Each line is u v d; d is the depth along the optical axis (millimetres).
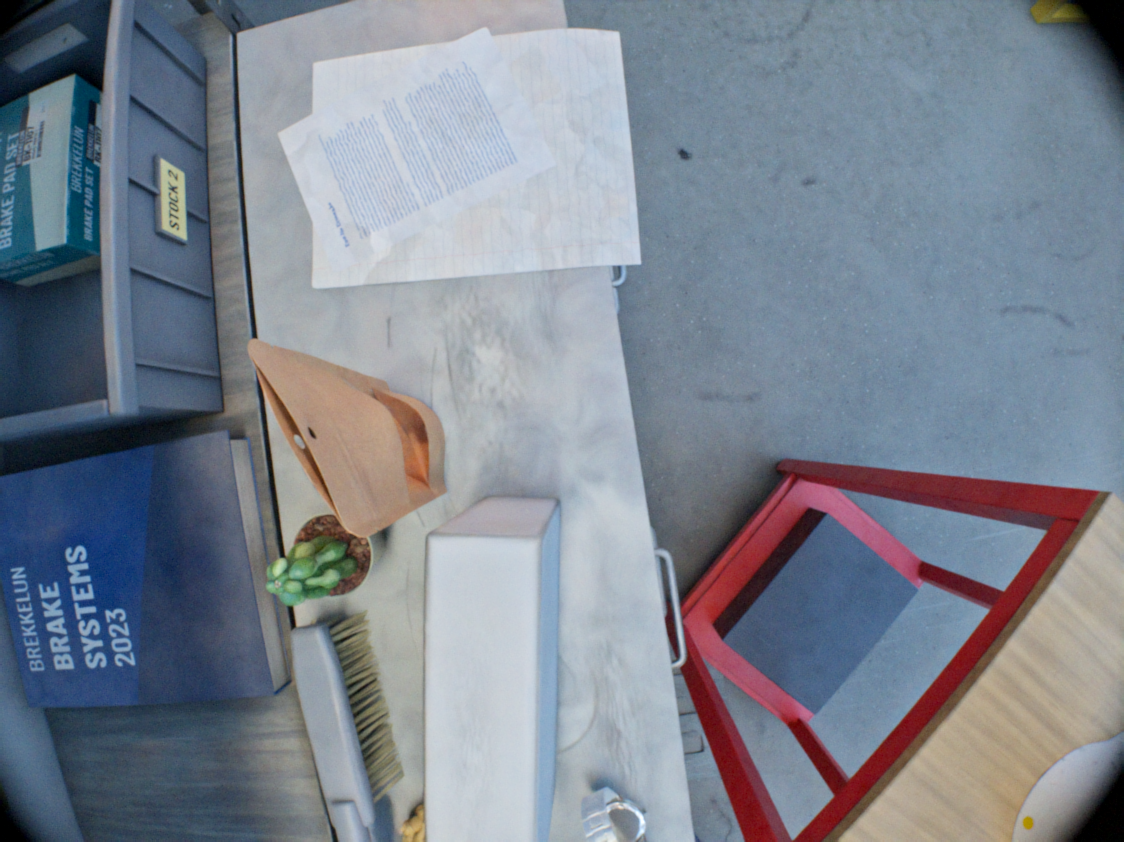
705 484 1365
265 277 496
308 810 478
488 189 482
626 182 479
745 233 1377
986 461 1317
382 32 497
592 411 472
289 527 487
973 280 1333
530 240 479
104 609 466
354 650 458
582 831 461
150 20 425
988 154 1338
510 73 484
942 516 1321
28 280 496
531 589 293
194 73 481
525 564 293
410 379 484
